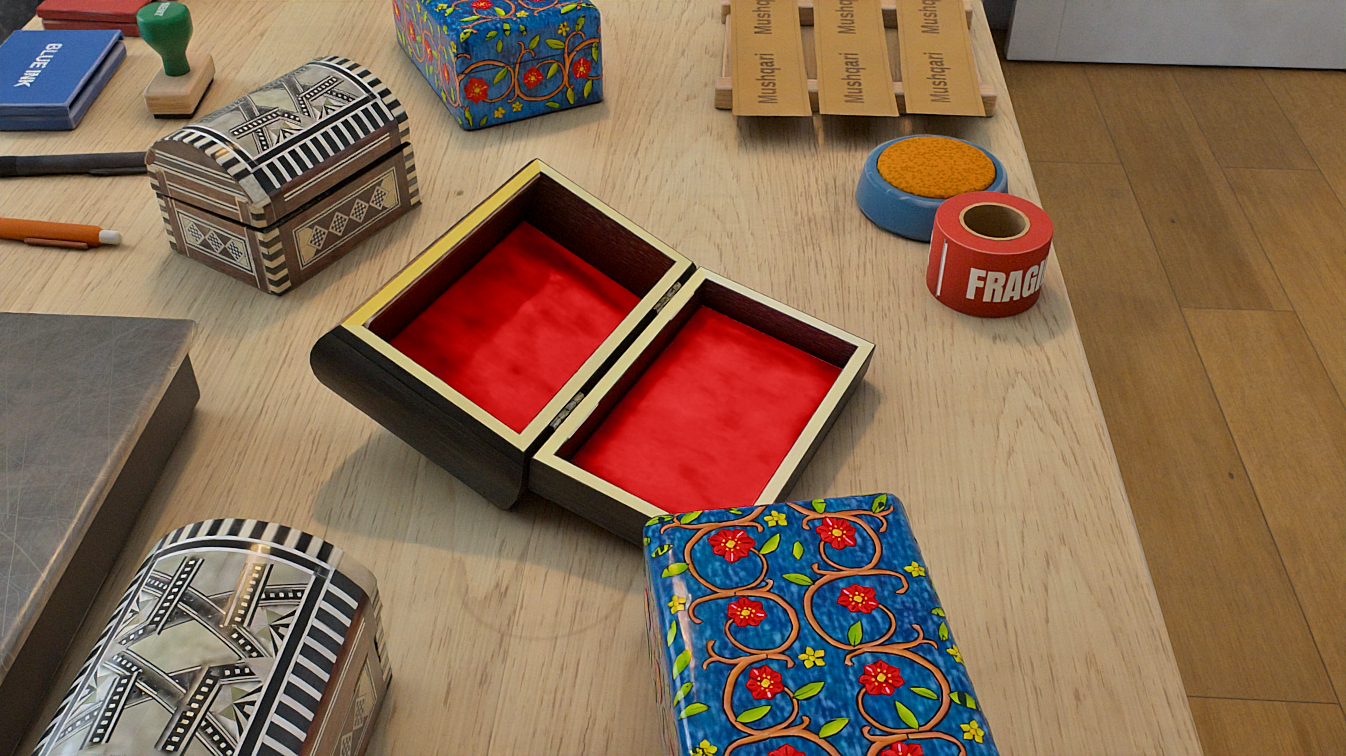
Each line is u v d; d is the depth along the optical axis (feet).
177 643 1.338
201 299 2.246
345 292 2.262
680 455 1.871
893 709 1.332
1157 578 5.664
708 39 3.040
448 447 1.797
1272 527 5.900
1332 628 5.450
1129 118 8.861
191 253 2.328
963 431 1.983
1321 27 9.191
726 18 3.078
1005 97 2.818
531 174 2.111
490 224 2.024
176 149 2.170
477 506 1.860
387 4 3.192
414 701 1.600
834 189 2.525
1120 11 9.208
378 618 1.532
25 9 9.125
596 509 1.756
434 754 1.542
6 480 1.675
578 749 1.547
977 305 2.192
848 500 1.565
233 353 2.131
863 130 2.705
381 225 2.405
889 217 2.384
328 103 2.277
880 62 2.827
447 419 1.778
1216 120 8.839
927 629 1.412
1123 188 8.160
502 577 1.756
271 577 1.419
